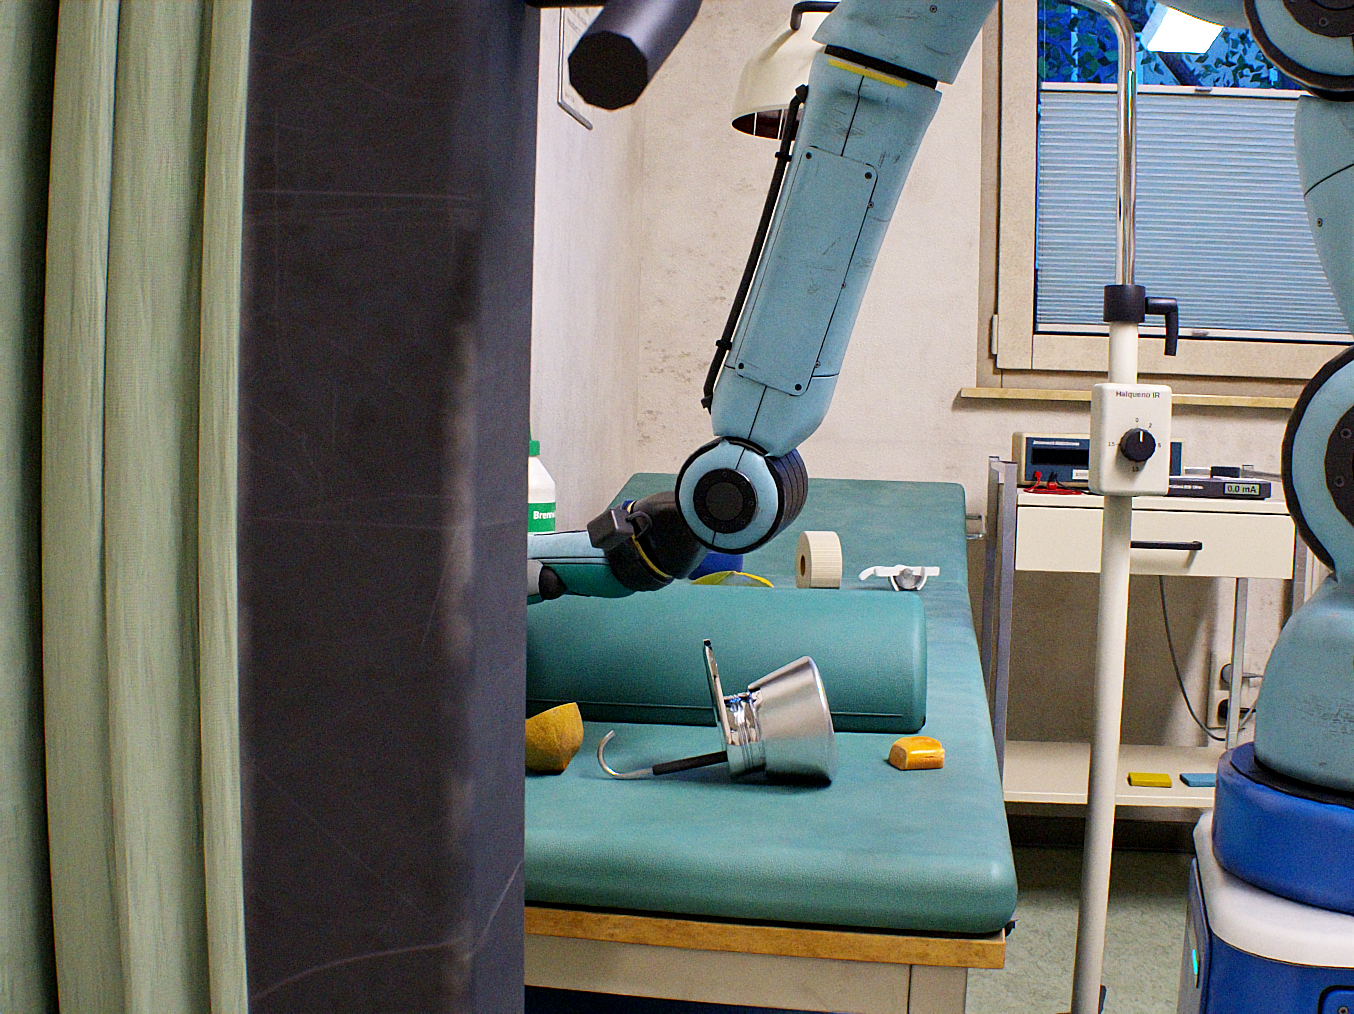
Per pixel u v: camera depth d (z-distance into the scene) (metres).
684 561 0.986
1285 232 2.854
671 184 2.948
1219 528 2.293
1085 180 2.914
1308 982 0.615
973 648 1.522
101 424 0.615
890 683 1.088
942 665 1.395
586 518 2.585
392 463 0.265
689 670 1.103
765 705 0.914
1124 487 1.535
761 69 1.522
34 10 0.625
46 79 0.638
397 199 0.261
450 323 0.262
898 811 0.869
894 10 0.860
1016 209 2.931
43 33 0.632
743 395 0.947
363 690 0.268
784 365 0.935
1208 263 2.883
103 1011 0.638
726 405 0.954
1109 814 1.612
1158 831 2.854
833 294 0.919
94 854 0.631
